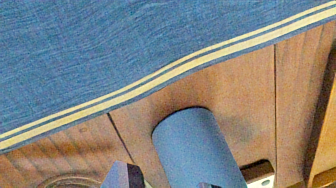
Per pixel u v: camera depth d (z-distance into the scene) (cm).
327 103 69.7
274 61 62.3
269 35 57.3
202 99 62.4
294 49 61.4
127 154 65.8
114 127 60.4
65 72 50.1
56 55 47.9
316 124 76.9
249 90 64.7
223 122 68.4
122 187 16.5
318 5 56.4
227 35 54.6
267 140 77.1
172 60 54.5
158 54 53.0
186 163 59.5
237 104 66.2
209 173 58.7
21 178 61.2
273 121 73.2
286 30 57.7
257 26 55.3
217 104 64.5
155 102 59.3
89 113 56.2
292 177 91.8
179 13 49.6
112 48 49.9
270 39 57.9
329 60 65.4
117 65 52.0
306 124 77.8
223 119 67.8
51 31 45.5
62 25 45.4
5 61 46.2
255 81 63.6
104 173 67.2
